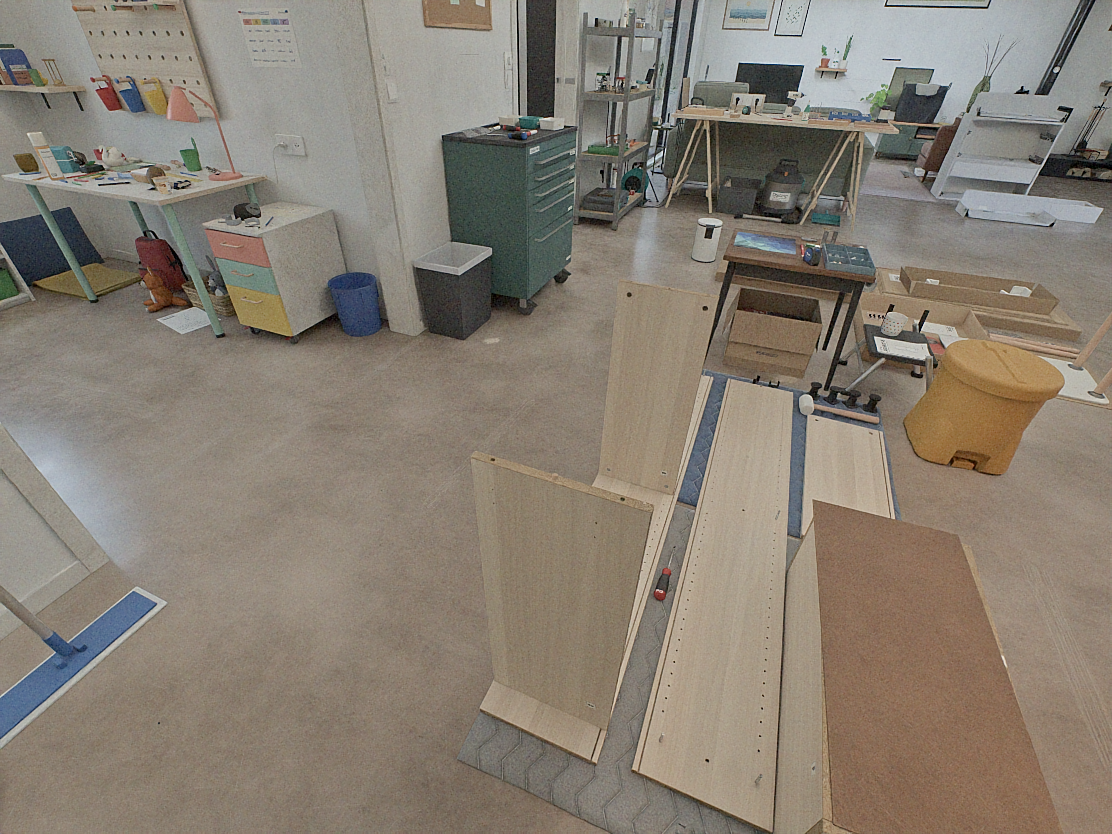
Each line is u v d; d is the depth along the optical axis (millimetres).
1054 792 1063
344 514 1658
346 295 2488
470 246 2660
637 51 4915
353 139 2285
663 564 1519
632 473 1742
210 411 2096
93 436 1949
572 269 3502
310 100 2259
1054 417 2193
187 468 1817
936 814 787
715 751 1099
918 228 4548
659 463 1670
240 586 1431
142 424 2016
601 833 998
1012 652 1318
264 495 1718
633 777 1072
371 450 1919
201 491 1726
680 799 1042
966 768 840
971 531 1654
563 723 1139
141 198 2165
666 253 3817
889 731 885
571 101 3813
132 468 1810
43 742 1099
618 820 1011
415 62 2168
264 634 1318
